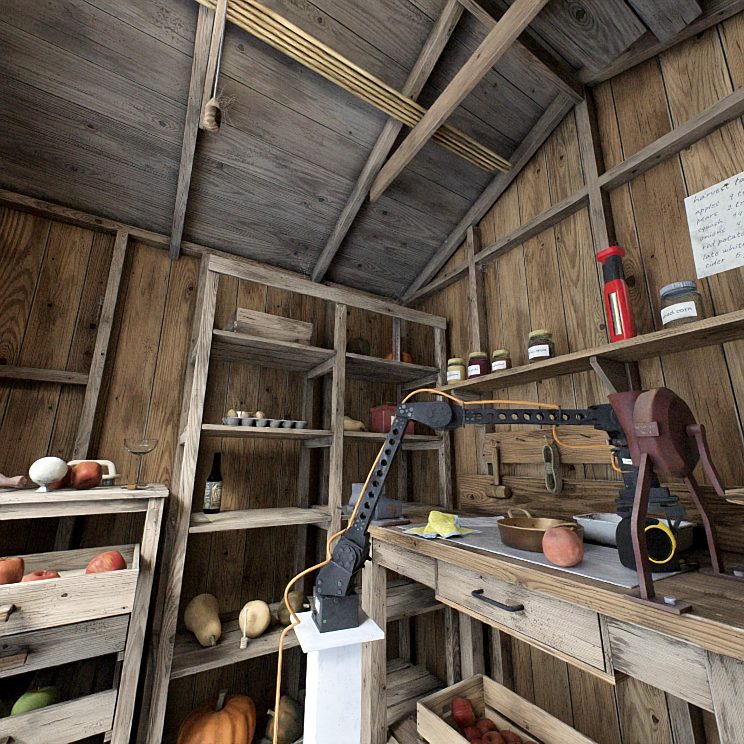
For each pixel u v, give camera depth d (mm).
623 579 644
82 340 1445
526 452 1368
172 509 1399
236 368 1729
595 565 730
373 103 1239
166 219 1593
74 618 717
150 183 1462
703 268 1049
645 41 1214
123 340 1516
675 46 1193
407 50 1268
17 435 1296
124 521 1400
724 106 1010
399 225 1840
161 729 1000
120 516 1397
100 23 1084
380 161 1489
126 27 1100
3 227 1392
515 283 1610
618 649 611
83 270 1494
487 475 1510
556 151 1520
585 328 1317
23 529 1257
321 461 1822
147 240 1598
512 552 829
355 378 1943
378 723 1161
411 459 2070
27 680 1095
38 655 870
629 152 1269
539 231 1522
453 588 930
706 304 1034
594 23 1018
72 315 1445
